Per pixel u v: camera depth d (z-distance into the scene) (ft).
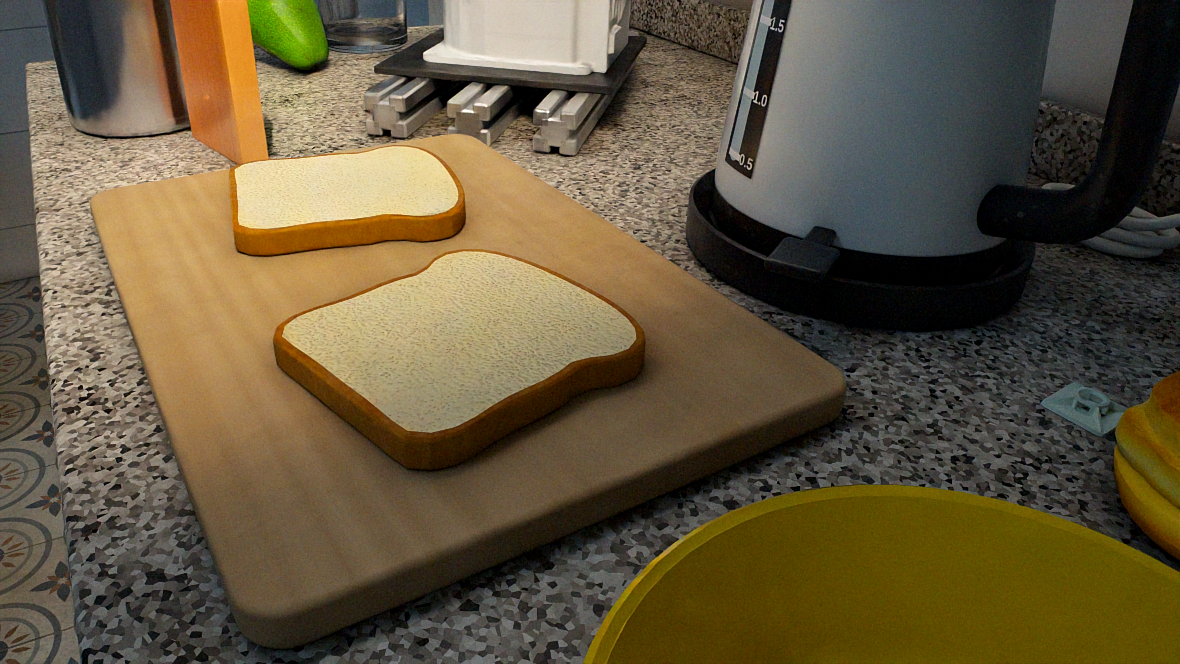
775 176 1.304
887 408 1.111
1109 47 1.775
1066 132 1.844
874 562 0.653
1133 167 1.053
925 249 1.261
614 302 1.217
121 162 1.769
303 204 1.367
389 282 1.150
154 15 1.803
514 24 2.028
